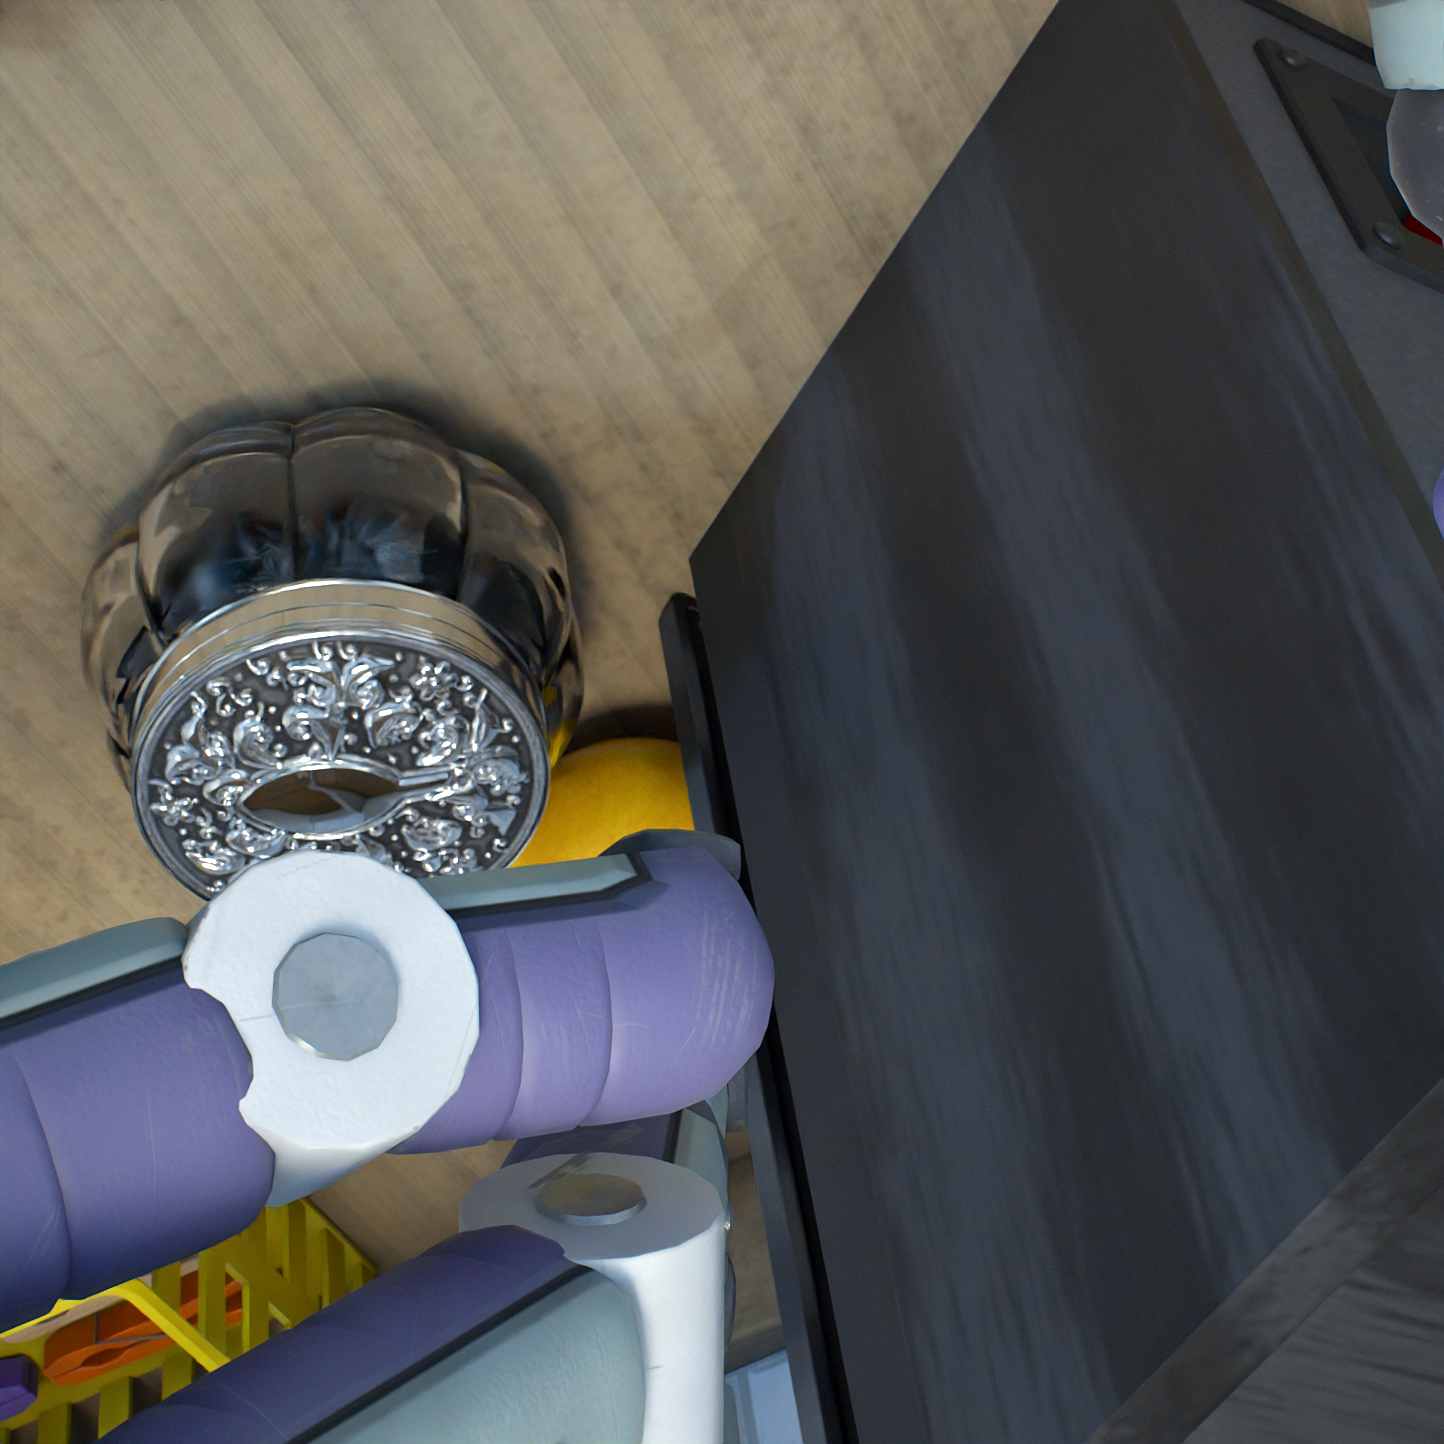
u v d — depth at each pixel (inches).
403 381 25.60
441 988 6.33
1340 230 21.06
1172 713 19.39
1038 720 20.88
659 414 26.20
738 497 26.72
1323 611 18.24
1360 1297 17.24
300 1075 6.13
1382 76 10.53
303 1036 6.14
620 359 25.75
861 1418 20.20
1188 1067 18.07
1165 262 21.21
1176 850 18.88
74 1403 34.53
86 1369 33.18
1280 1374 17.66
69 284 24.51
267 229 24.41
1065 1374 18.25
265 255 24.58
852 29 23.91
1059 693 20.73
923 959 21.31
